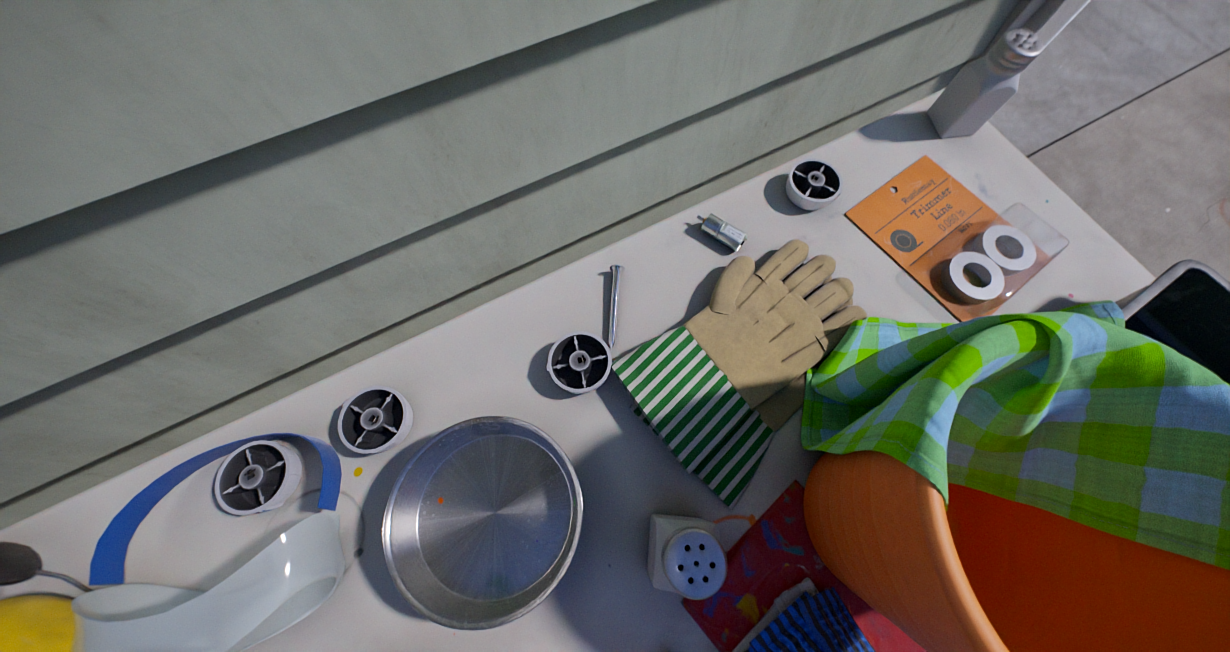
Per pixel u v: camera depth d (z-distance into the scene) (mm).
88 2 172
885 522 198
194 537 332
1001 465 268
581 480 352
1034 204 457
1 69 175
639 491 350
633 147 417
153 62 194
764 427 366
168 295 295
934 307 413
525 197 400
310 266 332
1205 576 207
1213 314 371
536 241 457
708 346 369
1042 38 599
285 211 289
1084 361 210
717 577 244
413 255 389
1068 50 1619
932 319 409
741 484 349
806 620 299
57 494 424
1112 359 207
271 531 335
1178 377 201
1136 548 233
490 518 330
